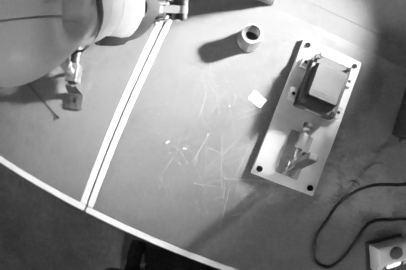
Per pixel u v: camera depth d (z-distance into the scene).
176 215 0.624
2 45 0.170
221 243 0.629
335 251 0.659
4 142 0.586
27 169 0.587
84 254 1.278
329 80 0.644
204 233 0.627
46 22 0.191
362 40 0.734
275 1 0.716
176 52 0.670
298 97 0.654
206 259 0.619
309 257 0.650
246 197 0.650
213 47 0.682
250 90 0.681
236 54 0.687
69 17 0.248
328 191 0.675
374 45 0.736
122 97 0.641
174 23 0.677
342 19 0.734
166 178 0.632
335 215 0.670
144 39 0.664
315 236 0.651
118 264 1.297
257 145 0.668
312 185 0.660
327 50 0.705
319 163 0.669
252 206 0.649
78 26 0.243
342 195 0.678
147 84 0.652
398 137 0.698
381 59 0.734
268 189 0.658
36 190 1.284
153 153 0.635
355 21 0.739
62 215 1.289
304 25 0.718
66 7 0.252
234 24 0.696
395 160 0.706
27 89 0.610
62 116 0.616
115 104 0.637
